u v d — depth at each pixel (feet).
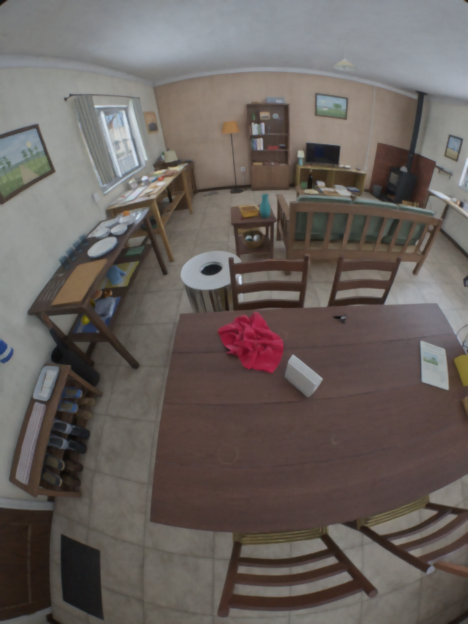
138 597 1.756
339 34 2.616
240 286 3.547
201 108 9.530
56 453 3.223
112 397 4.933
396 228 5.594
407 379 2.201
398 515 1.757
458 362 2.102
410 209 5.111
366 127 9.517
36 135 2.740
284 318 3.022
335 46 3.575
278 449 1.947
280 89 8.437
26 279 3.506
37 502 2.521
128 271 6.039
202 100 9.106
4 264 2.854
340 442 1.898
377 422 1.954
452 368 2.139
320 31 2.692
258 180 12.715
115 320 4.797
